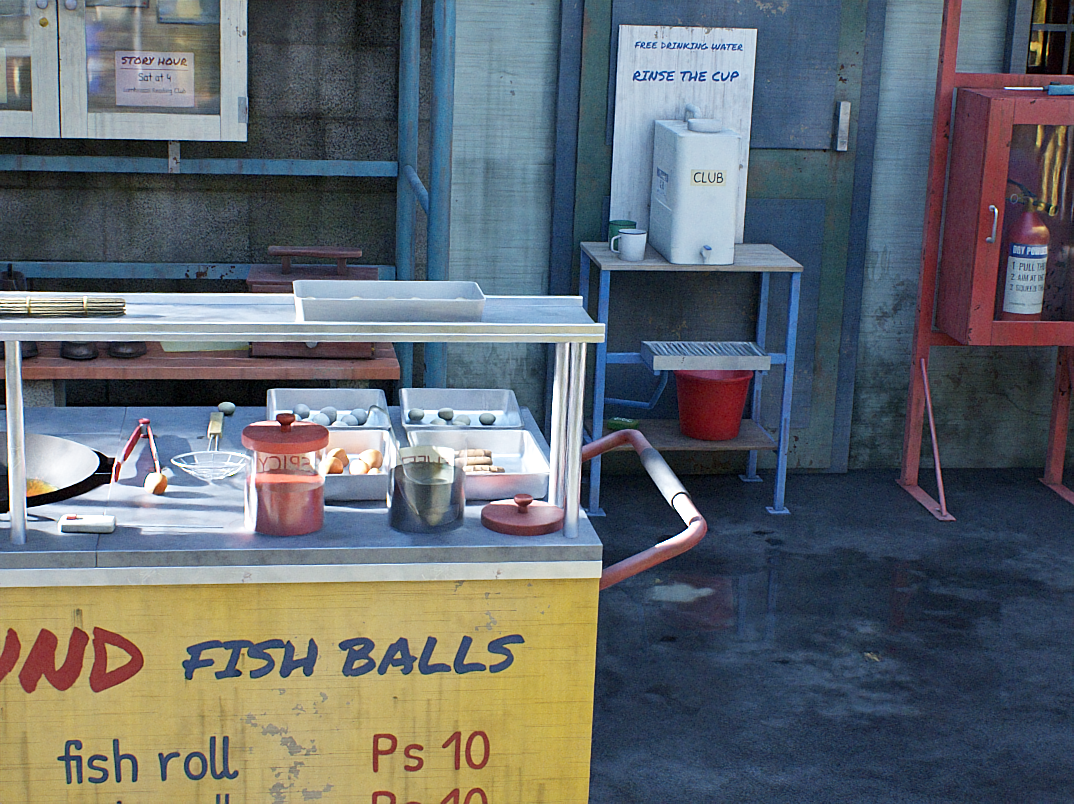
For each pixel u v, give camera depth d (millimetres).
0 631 2617
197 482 2904
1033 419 6032
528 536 2721
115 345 5141
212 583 2631
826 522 5457
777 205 5656
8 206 5399
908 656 4511
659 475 3064
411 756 2754
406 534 2710
